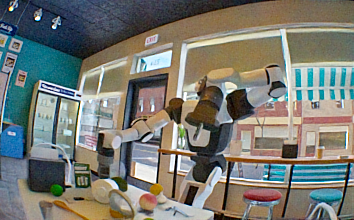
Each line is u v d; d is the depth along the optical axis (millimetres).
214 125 613
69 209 484
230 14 2565
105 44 4228
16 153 2903
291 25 2033
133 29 3547
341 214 1150
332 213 238
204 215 676
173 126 2768
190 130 1027
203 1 2552
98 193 658
